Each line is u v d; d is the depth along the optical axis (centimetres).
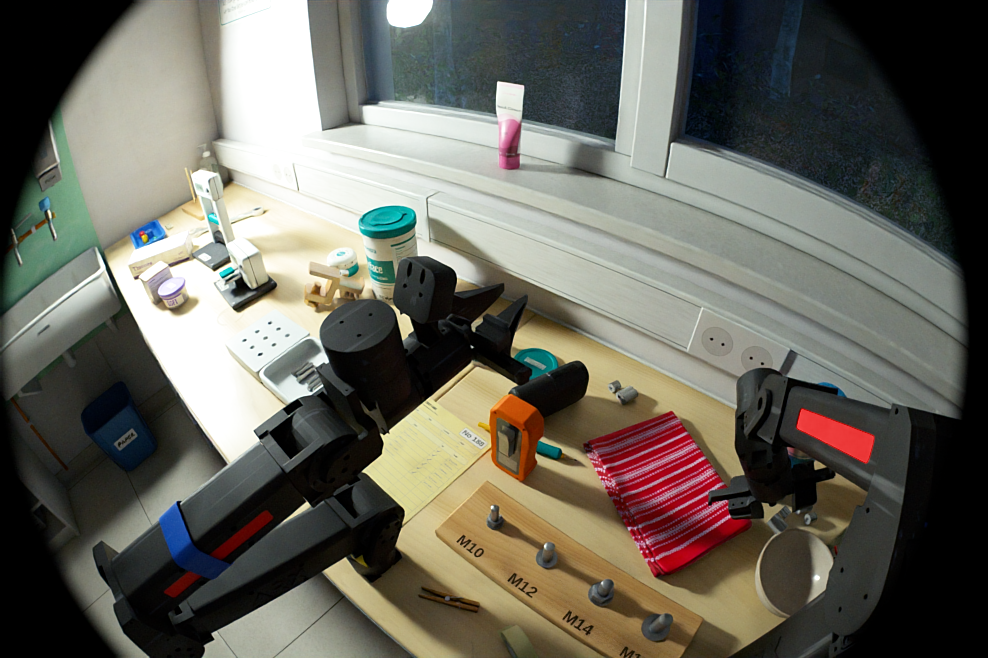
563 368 66.8
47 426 119.7
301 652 101.3
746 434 39.2
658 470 60.3
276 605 111.8
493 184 72.6
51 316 90.7
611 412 70.2
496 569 49.4
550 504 58.5
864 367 49.2
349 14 85.7
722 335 60.2
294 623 108.1
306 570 38.7
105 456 146.2
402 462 63.8
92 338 131.5
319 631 107.1
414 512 57.7
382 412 37.1
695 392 72.6
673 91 55.3
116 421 129.8
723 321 59.0
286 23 87.7
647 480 59.4
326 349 32.8
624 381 75.1
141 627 22.2
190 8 106.3
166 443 155.0
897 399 44.1
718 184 58.9
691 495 56.9
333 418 35.9
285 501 32.7
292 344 78.6
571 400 68.7
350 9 84.9
